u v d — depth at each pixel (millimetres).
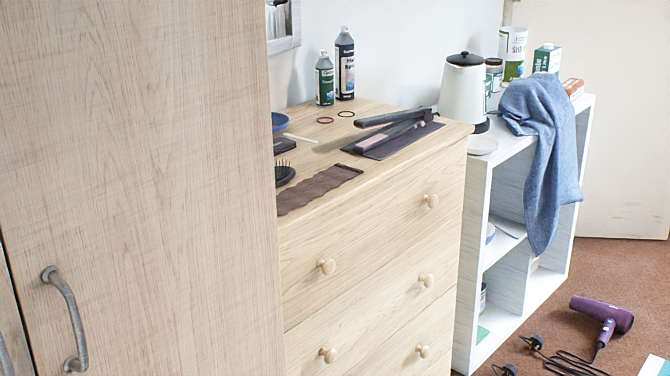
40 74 698
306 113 1749
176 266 914
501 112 2188
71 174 757
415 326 1733
